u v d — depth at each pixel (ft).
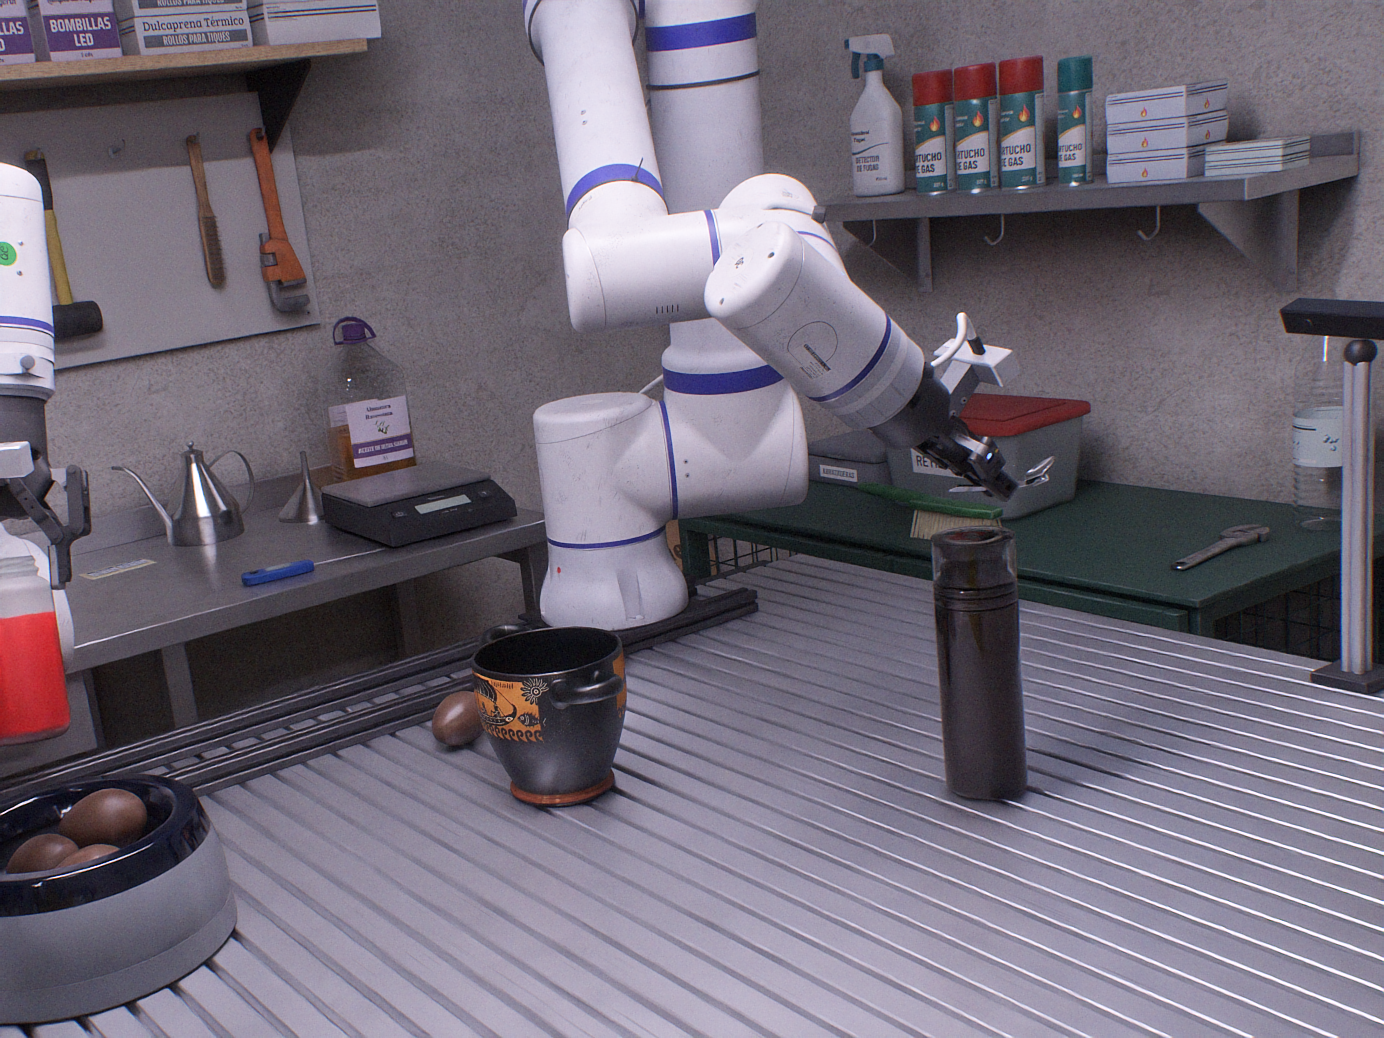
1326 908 4.303
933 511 8.518
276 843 5.568
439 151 10.931
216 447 10.399
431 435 11.226
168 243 9.976
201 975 4.664
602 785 5.532
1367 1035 3.764
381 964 4.586
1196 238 8.497
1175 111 7.739
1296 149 7.412
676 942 4.535
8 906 4.476
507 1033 4.156
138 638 8.151
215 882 4.798
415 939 4.767
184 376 10.216
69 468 4.598
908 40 9.751
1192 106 7.719
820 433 11.173
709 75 6.286
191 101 9.926
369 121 10.629
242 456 10.097
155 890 4.587
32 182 4.656
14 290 4.551
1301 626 8.533
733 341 6.646
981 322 9.775
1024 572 7.883
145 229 9.889
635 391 12.102
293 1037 4.300
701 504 6.886
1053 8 8.890
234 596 8.536
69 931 4.476
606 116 5.392
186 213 10.009
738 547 12.230
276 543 9.612
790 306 4.568
